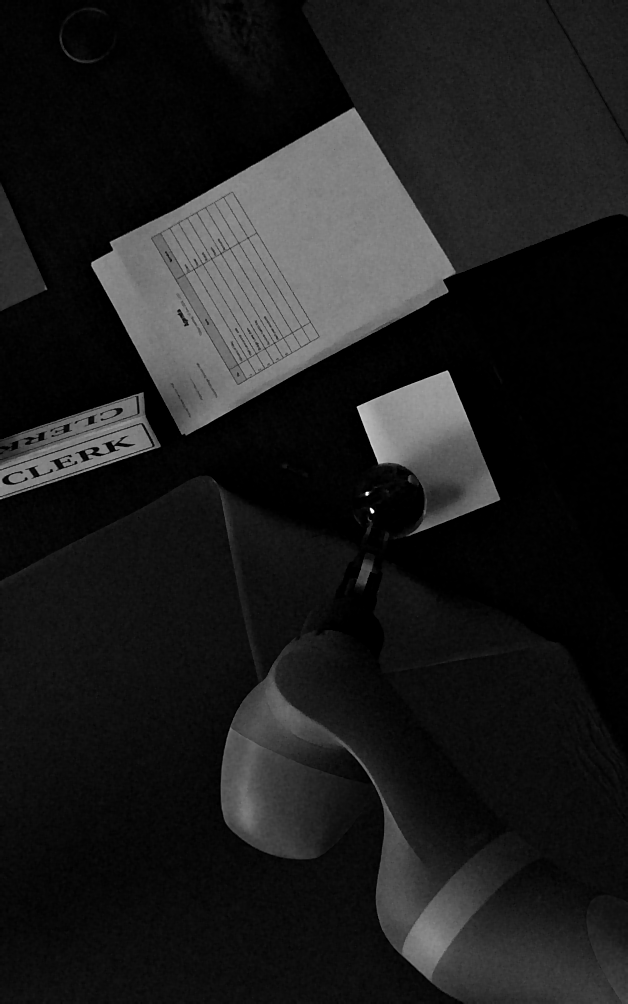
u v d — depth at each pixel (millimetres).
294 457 1842
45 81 1875
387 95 2629
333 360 1848
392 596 1822
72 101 1873
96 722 1827
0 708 1830
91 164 1868
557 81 2625
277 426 1845
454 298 1850
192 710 1826
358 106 2629
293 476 1841
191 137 1867
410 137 2624
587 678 1819
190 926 1811
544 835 1810
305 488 1840
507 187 2616
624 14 2631
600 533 2095
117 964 1810
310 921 1809
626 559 2092
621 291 2114
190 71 1872
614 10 2631
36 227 1864
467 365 1845
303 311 1835
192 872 1815
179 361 1837
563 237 2171
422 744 1394
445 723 1820
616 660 1822
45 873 1817
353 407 1845
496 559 1831
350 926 1808
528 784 1814
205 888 1813
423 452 1830
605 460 2101
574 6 2633
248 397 1834
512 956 1304
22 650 1834
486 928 1316
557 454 2102
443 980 1346
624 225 2121
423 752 1388
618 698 1819
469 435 1820
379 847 1813
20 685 1831
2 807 1823
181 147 1867
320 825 1412
